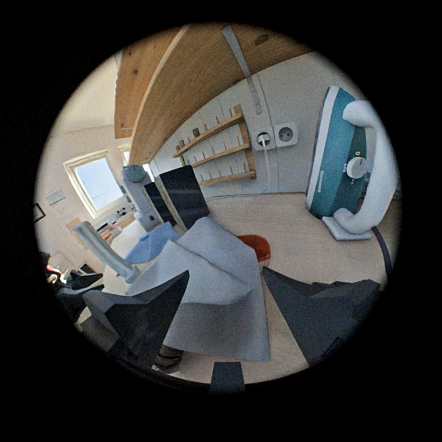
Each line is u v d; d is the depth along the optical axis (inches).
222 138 11.86
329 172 3.76
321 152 4.03
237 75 5.13
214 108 9.53
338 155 2.88
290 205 8.32
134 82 6.02
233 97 7.68
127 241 12.46
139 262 7.13
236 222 8.98
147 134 11.17
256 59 3.17
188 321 2.27
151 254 7.49
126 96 7.52
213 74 4.74
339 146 2.63
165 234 9.66
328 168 3.77
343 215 3.46
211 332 2.10
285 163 9.52
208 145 13.59
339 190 3.50
